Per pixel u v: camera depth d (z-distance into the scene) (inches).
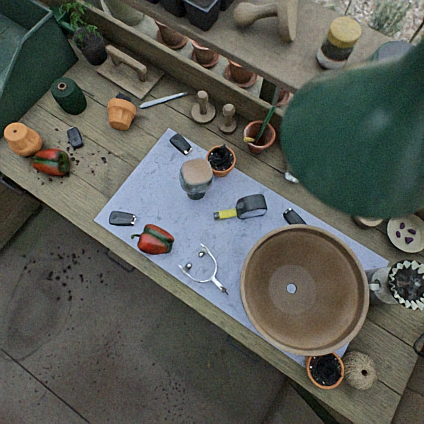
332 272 29.10
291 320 28.81
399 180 9.94
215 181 34.06
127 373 59.28
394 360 28.89
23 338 61.04
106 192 33.74
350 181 10.29
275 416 52.40
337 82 10.49
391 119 8.93
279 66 20.16
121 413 57.28
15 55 31.65
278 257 30.29
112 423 56.80
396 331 29.65
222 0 20.57
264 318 27.34
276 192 33.85
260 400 58.04
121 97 34.34
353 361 26.78
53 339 61.01
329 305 28.66
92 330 61.55
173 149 35.20
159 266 31.38
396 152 9.38
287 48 20.61
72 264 65.42
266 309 28.63
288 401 51.09
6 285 64.06
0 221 59.63
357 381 26.32
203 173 28.05
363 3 87.99
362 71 9.84
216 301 30.26
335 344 24.65
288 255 30.42
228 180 34.10
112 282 64.36
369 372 26.43
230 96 34.58
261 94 34.13
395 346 29.26
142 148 35.37
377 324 29.88
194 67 34.07
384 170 9.77
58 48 35.63
